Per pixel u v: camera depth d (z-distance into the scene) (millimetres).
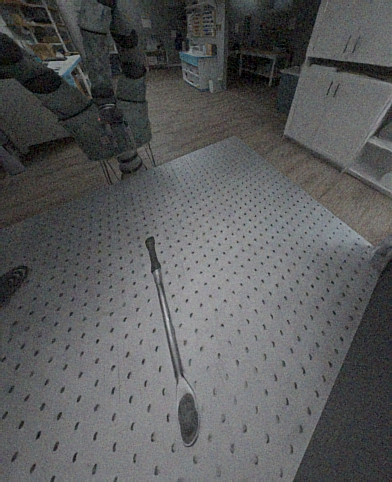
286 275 397
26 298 357
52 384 271
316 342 312
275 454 228
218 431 241
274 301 359
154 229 486
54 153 1901
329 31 1415
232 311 345
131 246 446
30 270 401
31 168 1691
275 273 400
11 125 1763
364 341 281
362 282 388
